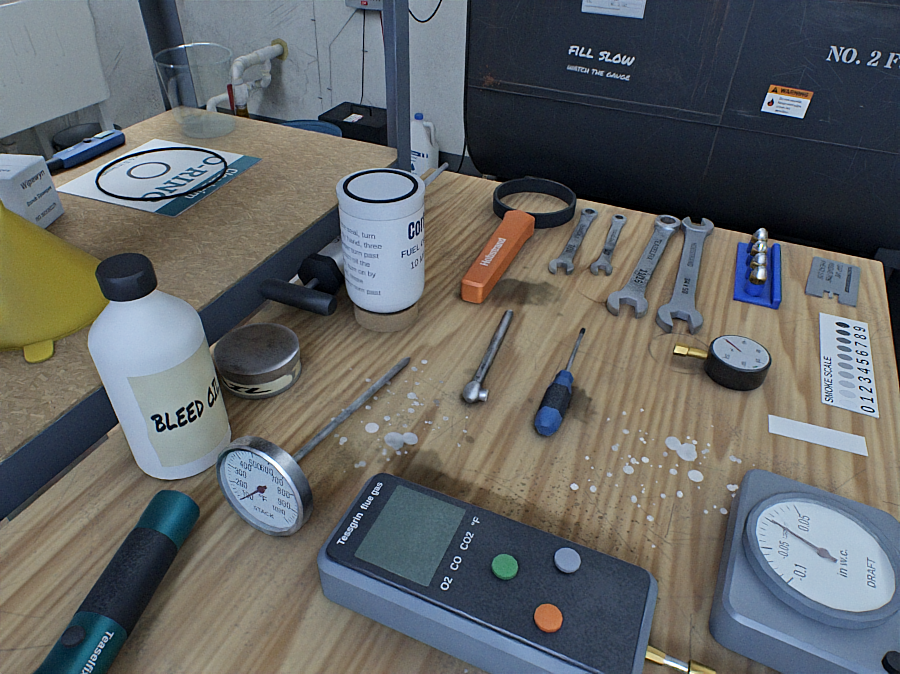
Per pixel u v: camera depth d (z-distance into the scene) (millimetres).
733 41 1587
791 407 566
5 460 486
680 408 563
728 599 385
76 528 458
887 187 1625
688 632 406
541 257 759
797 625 373
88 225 762
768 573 387
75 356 575
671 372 601
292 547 449
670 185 1889
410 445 525
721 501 485
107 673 381
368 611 399
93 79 2214
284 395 569
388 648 395
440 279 719
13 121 2011
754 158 1718
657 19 1630
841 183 1665
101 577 396
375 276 594
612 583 381
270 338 582
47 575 430
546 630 355
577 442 530
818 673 370
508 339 636
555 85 1831
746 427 546
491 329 648
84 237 740
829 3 1466
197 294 654
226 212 793
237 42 3187
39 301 583
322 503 479
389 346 624
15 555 441
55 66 2078
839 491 495
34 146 2703
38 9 1972
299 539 454
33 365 565
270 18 3033
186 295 652
